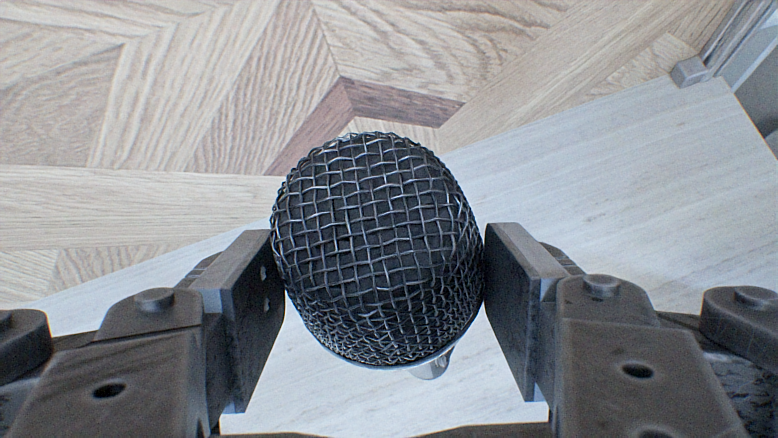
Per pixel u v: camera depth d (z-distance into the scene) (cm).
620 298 6.8
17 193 29.9
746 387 6.3
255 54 26.2
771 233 39.3
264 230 10.8
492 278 10.8
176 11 22.2
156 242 41.7
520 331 8.5
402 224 8.7
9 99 23.5
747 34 38.5
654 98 43.9
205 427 5.2
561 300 6.8
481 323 39.5
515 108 41.0
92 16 21.0
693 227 40.1
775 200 40.0
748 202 40.2
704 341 6.6
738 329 6.2
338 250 8.6
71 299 43.8
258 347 9.2
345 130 35.7
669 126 42.9
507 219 41.9
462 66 33.2
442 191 9.0
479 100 38.0
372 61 29.8
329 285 8.6
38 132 26.0
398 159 9.3
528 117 43.3
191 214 39.4
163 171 32.9
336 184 9.1
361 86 31.6
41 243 35.9
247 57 26.2
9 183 28.9
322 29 26.1
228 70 26.6
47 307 43.8
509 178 43.0
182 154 31.9
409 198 9.0
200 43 24.3
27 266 38.2
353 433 38.0
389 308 8.8
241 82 27.7
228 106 29.2
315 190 9.2
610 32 35.3
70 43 21.9
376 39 28.2
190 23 23.0
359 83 31.3
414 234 8.8
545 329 7.7
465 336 39.3
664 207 40.8
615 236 40.5
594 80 41.1
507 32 31.5
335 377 39.4
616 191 41.6
